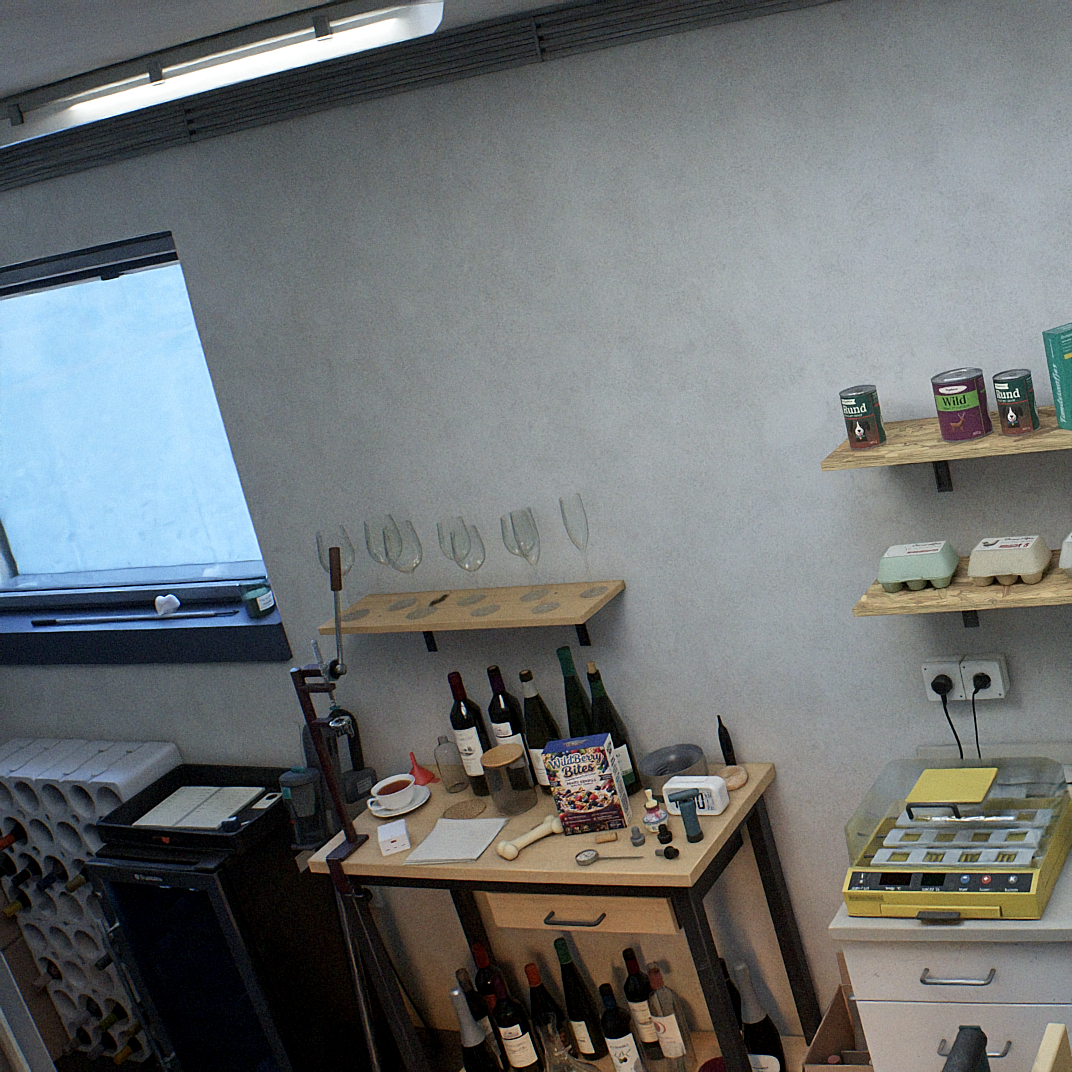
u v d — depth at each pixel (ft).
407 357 10.978
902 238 9.809
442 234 10.628
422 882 10.520
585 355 10.602
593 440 10.771
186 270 11.294
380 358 11.042
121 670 12.673
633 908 10.092
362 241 10.811
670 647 11.088
